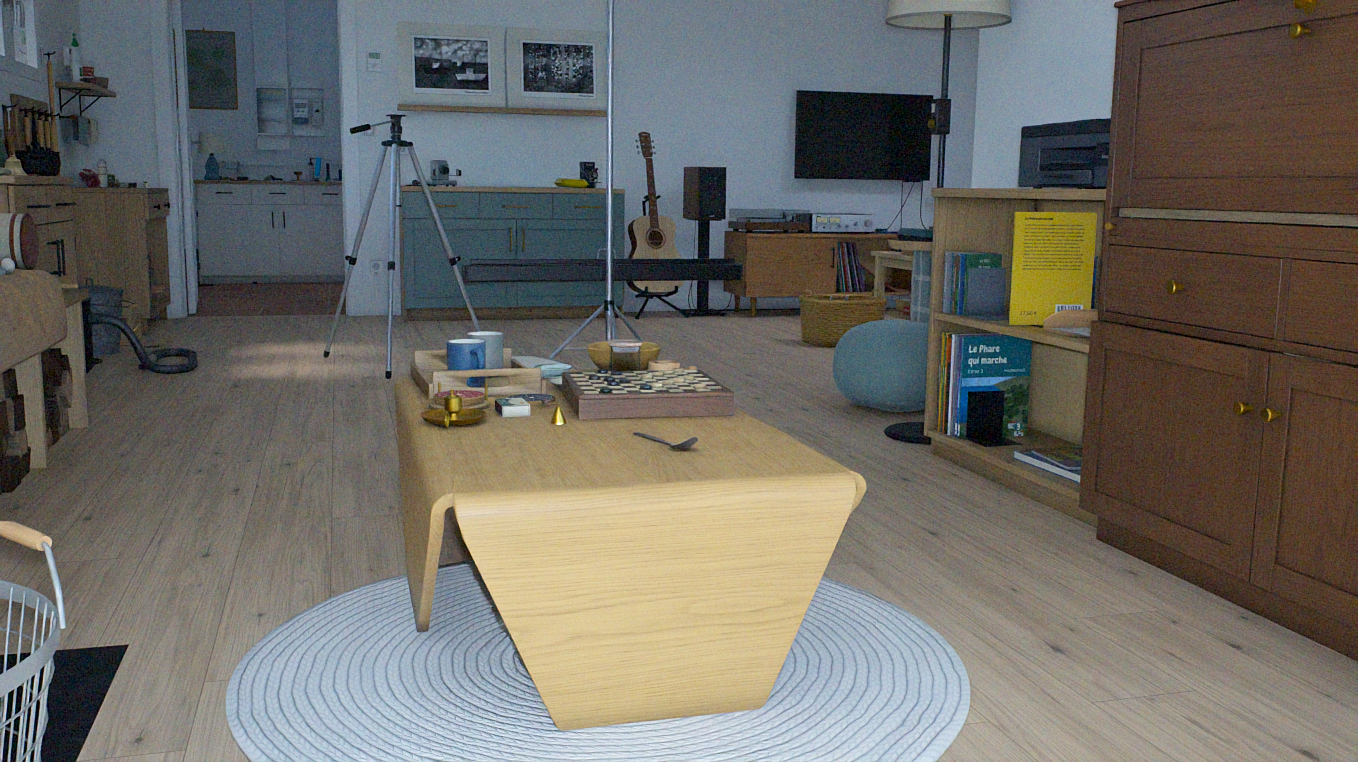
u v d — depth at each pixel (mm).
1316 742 1765
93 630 2139
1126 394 2602
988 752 1720
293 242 9498
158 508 2941
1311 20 2099
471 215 6968
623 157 7594
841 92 7817
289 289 9017
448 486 1721
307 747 1686
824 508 1807
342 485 3189
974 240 3599
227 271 9399
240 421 4023
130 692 1882
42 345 3122
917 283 4991
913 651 2067
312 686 1890
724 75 7690
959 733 1779
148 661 2004
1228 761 1702
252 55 9541
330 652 2028
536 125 7417
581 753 1679
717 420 2246
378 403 4387
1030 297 3230
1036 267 3218
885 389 4228
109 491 3096
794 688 1907
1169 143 2473
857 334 4363
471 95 7238
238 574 2455
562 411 2200
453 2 7175
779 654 1823
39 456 3330
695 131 7694
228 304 7854
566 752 1681
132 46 6746
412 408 2350
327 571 2482
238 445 3656
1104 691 1936
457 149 7311
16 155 4403
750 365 5457
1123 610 2314
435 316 7068
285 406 4304
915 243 3712
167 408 4235
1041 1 3625
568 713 1744
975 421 3529
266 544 2661
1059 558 2637
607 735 1735
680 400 2272
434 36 7164
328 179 9642
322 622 2166
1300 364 2119
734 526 1772
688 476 1799
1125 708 1873
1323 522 2087
